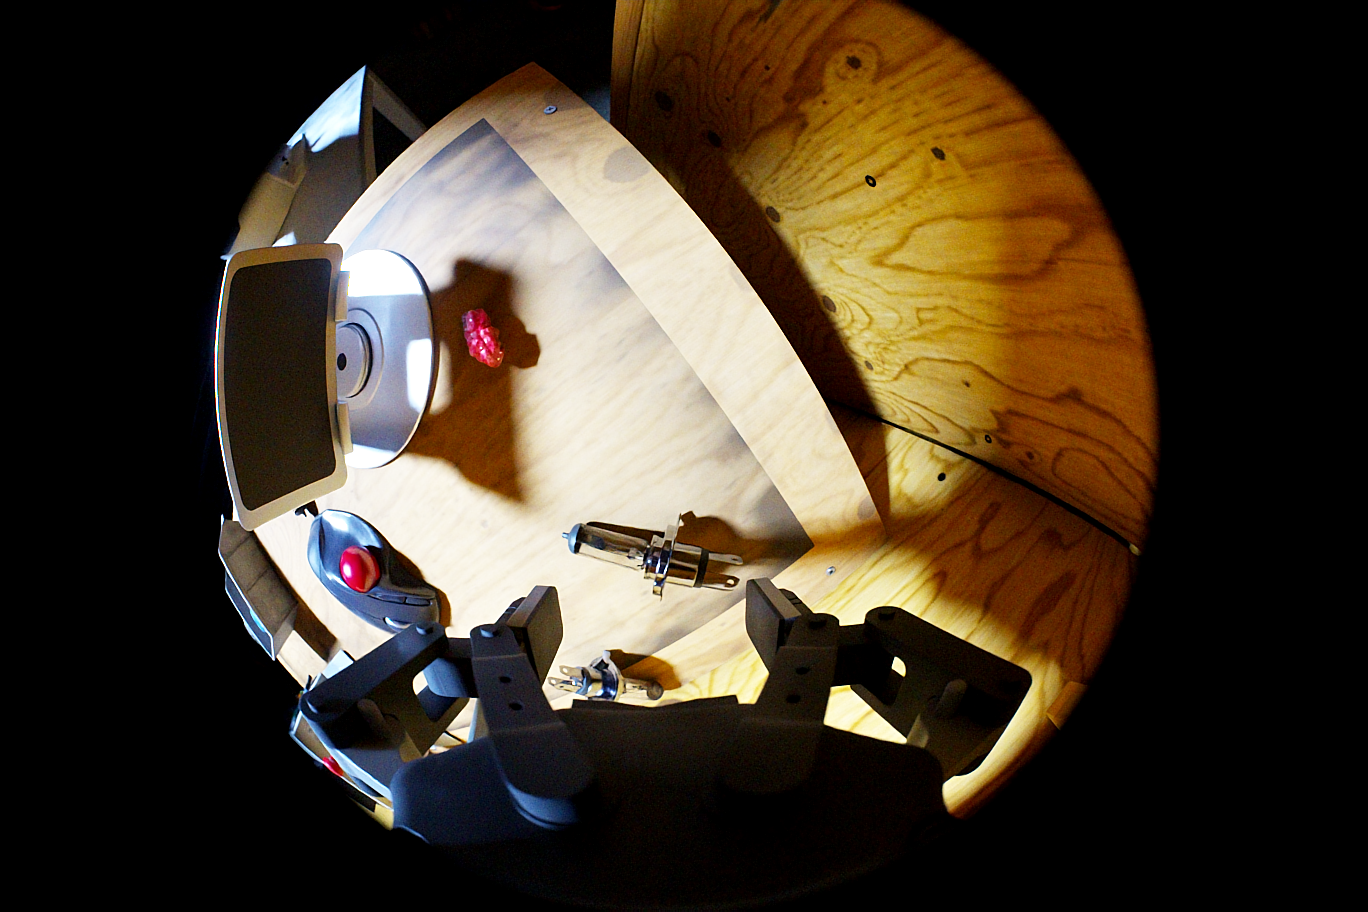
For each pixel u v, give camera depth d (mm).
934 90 59
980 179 80
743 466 203
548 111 136
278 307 67
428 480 179
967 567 167
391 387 159
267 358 67
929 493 241
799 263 302
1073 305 68
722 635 233
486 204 148
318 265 84
